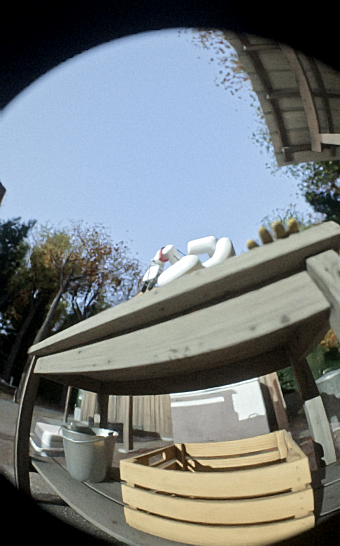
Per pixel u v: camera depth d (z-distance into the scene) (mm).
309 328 304
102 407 704
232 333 222
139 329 309
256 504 89
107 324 308
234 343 212
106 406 734
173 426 1538
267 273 242
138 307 280
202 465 328
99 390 763
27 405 327
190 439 1362
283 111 712
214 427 1378
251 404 1400
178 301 272
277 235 232
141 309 279
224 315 247
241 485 126
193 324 262
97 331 329
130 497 134
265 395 1886
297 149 932
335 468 149
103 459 316
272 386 1149
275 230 225
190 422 1511
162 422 2181
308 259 213
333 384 992
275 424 1541
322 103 477
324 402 1006
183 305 281
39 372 407
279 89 528
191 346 237
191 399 1710
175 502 122
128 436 1283
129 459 218
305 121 719
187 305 283
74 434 318
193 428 1448
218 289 259
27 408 320
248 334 210
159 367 572
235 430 1271
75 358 348
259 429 1179
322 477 144
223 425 1359
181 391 632
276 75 401
